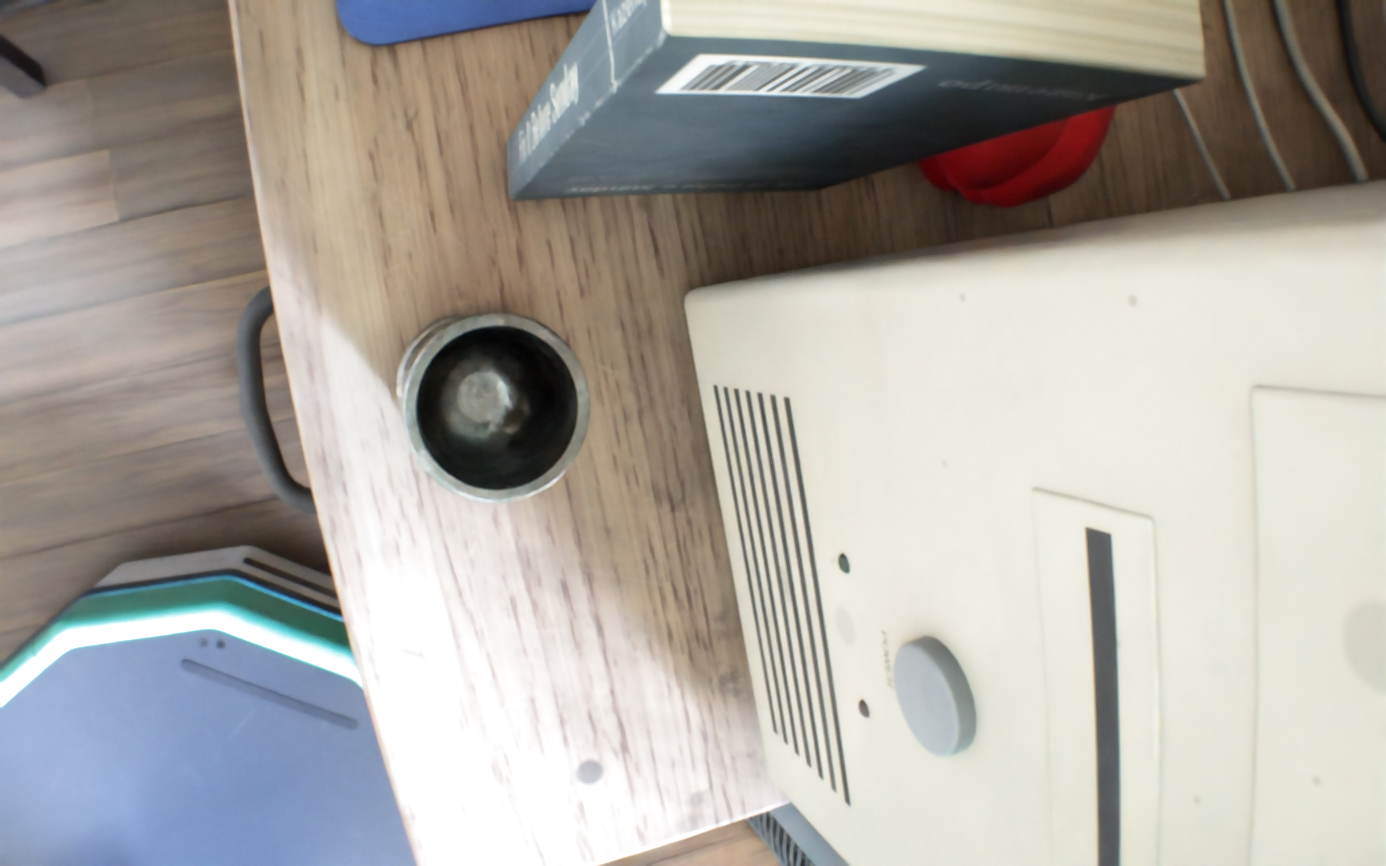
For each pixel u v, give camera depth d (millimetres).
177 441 934
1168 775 124
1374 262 79
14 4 662
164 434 928
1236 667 108
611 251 305
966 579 171
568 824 320
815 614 249
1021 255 138
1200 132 381
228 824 749
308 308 277
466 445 235
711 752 334
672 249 311
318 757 770
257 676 748
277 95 266
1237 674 108
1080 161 288
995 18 140
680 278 313
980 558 165
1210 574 110
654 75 147
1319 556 92
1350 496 87
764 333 240
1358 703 89
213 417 944
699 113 180
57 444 891
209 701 736
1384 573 84
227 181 923
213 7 895
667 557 321
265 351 955
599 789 322
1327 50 407
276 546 978
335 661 770
